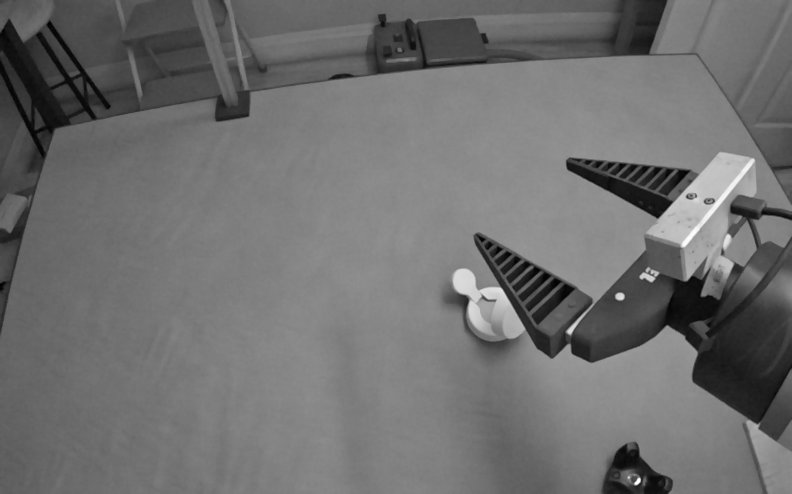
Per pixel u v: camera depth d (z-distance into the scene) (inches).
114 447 24.32
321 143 34.66
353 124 35.48
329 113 36.12
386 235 30.76
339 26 84.03
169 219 31.79
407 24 76.17
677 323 12.34
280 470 23.90
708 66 56.70
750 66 56.61
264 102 36.96
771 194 31.77
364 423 25.10
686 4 49.43
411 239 30.57
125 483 23.36
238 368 26.67
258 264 29.94
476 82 37.46
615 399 25.24
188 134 35.60
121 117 36.95
